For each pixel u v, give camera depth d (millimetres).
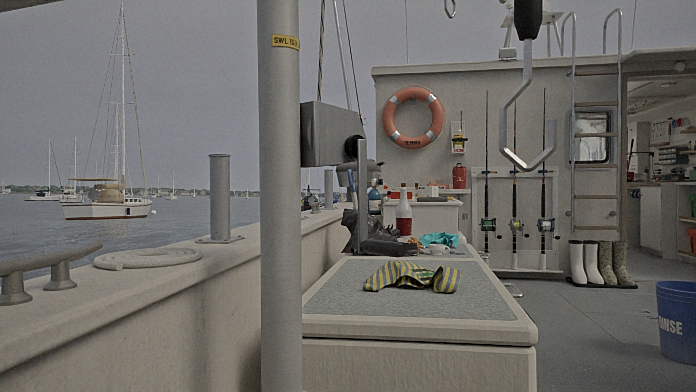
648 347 2704
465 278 1530
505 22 6601
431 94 4611
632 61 4372
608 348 2683
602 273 4313
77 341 632
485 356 1045
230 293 1126
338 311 1149
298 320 863
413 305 1199
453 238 2226
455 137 4584
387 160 4780
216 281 1050
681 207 5594
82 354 641
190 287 933
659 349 2675
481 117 4640
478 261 1860
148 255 975
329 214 2275
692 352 2450
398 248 838
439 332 1058
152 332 803
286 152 841
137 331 761
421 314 1118
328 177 2720
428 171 4724
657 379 2277
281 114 837
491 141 4631
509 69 4589
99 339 674
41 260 665
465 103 4658
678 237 5606
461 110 4665
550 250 4562
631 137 7405
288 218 844
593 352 2620
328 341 1098
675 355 2504
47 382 584
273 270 843
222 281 1081
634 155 7304
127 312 688
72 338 583
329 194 2722
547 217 4572
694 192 5572
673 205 5678
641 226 6193
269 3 834
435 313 1126
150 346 797
